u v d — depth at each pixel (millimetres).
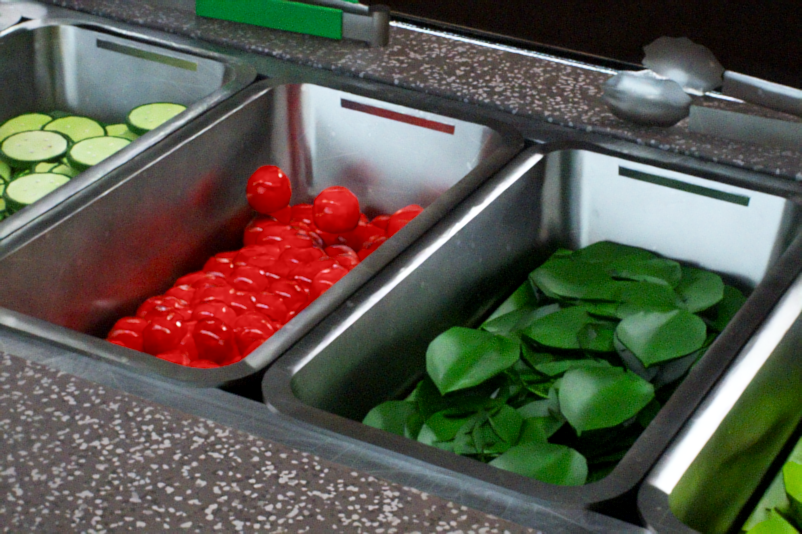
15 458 765
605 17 2513
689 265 1033
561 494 754
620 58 2527
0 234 937
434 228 954
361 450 783
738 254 1017
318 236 1072
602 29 2522
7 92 1169
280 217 1096
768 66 2429
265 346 849
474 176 1008
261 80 1134
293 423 799
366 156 1111
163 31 1189
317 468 764
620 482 762
